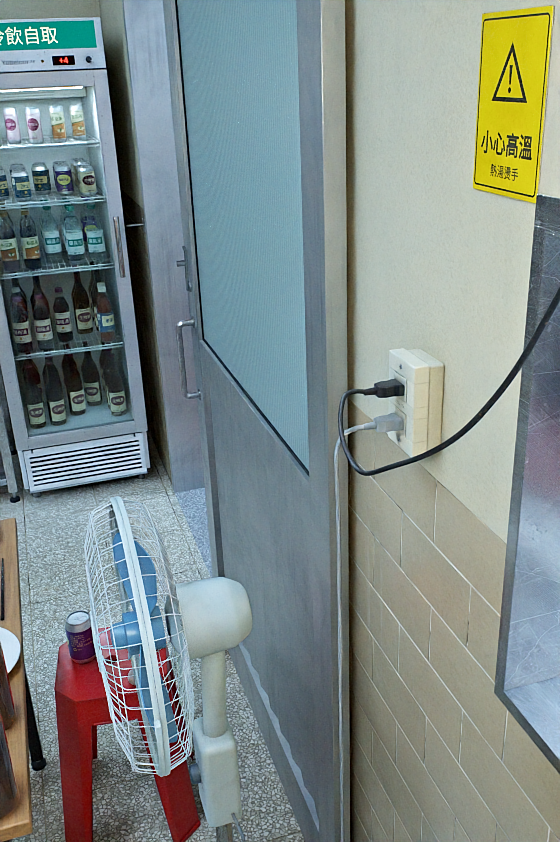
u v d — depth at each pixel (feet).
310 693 5.916
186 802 6.639
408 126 3.329
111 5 10.501
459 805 3.928
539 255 2.604
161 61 9.824
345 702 5.186
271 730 7.168
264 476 6.191
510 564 3.086
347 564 4.773
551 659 3.251
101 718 6.119
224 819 4.810
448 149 3.056
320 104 3.744
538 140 2.520
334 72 3.690
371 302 3.979
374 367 4.073
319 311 4.208
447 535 3.586
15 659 4.988
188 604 4.216
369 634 4.786
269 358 5.468
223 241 6.190
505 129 2.677
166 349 11.207
